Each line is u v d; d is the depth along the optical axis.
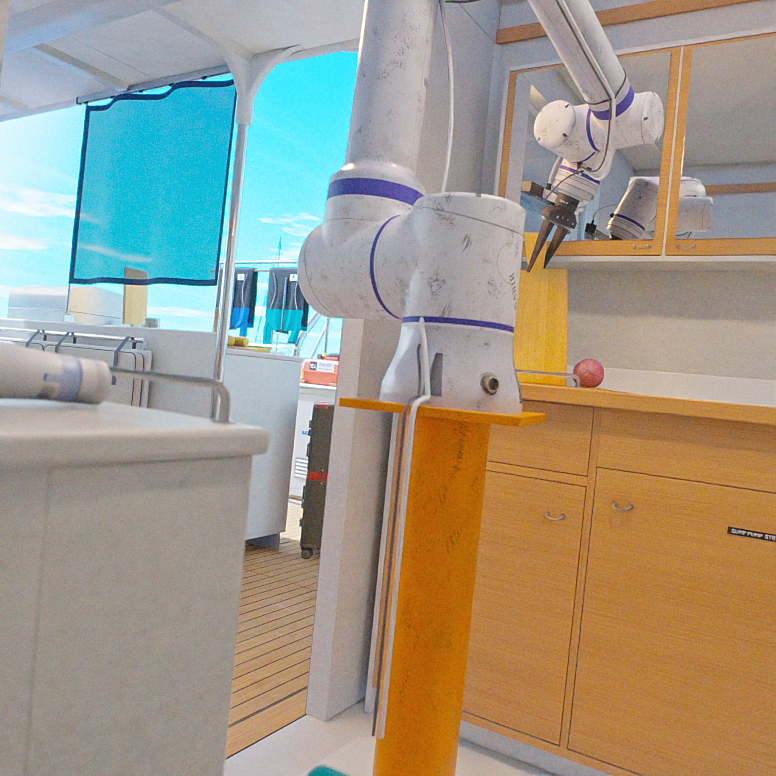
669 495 1.421
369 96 1.086
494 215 0.927
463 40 1.999
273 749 1.560
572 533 1.521
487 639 1.612
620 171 1.827
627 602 1.454
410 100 1.090
